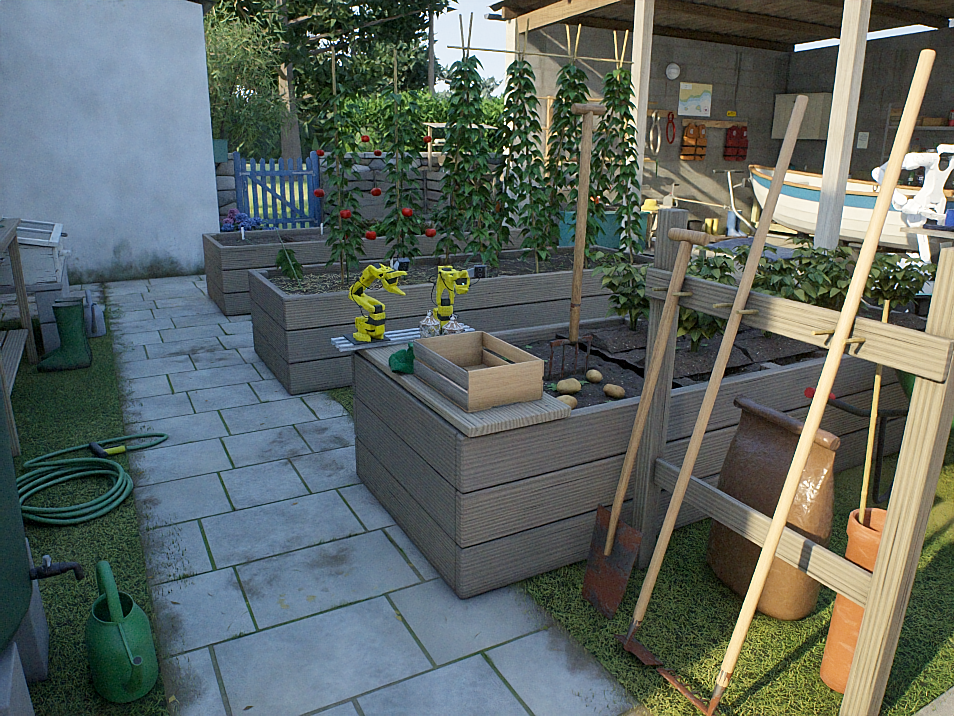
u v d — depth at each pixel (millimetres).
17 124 5741
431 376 2099
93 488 2609
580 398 2325
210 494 2587
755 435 2001
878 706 1528
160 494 2578
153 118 6236
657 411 2009
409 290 3754
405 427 2205
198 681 1681
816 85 9674
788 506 1455
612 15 8300
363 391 2528
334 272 4416
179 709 1593
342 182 3892
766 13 8198
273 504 2526
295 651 1794
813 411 1424
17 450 2851
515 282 4067
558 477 2054
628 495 2222
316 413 3376
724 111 9640
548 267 4686
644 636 1867
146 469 2771
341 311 3600
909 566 1405
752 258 1601
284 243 5249
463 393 1923
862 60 4491
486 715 1600
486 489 1942
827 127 9529
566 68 4313
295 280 4173
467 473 1889
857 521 1629
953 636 1852
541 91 8182
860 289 1376
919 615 1942
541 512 2059
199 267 6779
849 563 1538
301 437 3111
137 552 2209
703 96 9381
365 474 2641
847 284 2783
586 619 1935
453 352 2261
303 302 3490
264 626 1885
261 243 5664
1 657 1321
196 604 1967
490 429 1862
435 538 2110
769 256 5289
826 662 1689
